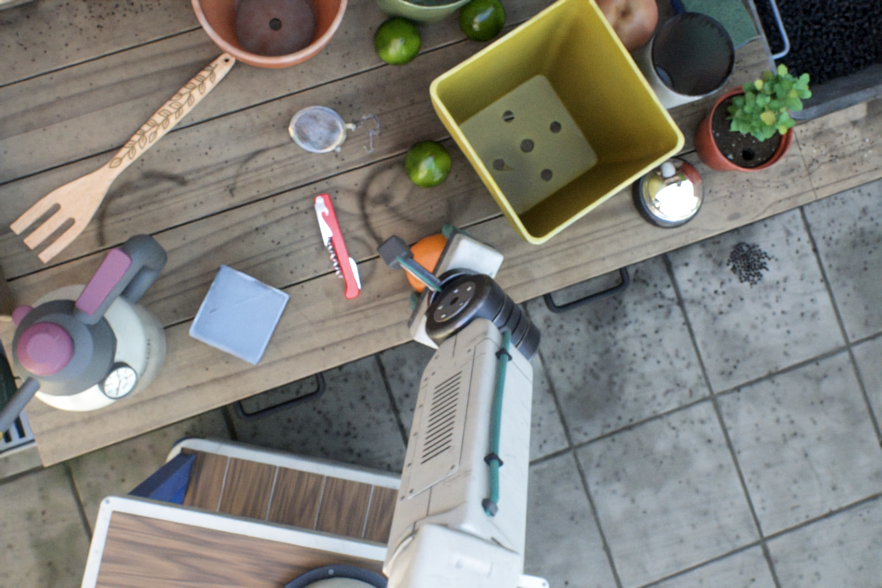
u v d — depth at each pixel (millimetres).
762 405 2126
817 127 1235
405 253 974
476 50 1192
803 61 1335
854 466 2143
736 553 2107
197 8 1020
